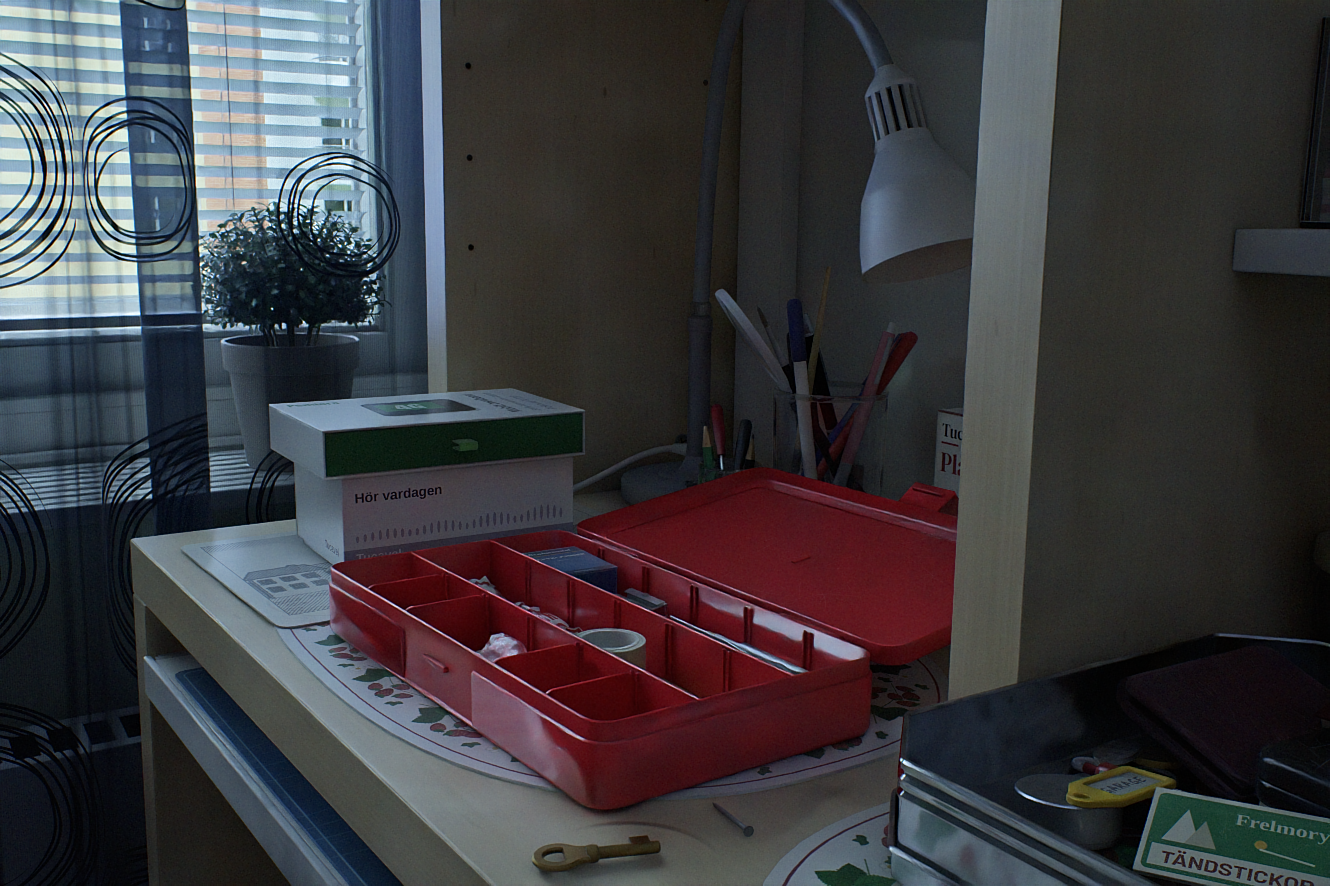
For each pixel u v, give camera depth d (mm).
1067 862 413
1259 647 599
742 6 964
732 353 1145
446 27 960
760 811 533
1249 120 580
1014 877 432
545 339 1044
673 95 1072
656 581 738
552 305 1042
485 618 689
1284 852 408
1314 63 598
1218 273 585
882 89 837
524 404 915
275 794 705
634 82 1051
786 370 926
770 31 1064
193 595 803
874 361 920
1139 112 541
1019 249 534
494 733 583
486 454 862
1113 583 580
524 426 873
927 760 525
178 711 837
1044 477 545
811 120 1060
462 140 980
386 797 554
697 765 547
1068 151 522
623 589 766
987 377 554
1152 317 566
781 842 508
